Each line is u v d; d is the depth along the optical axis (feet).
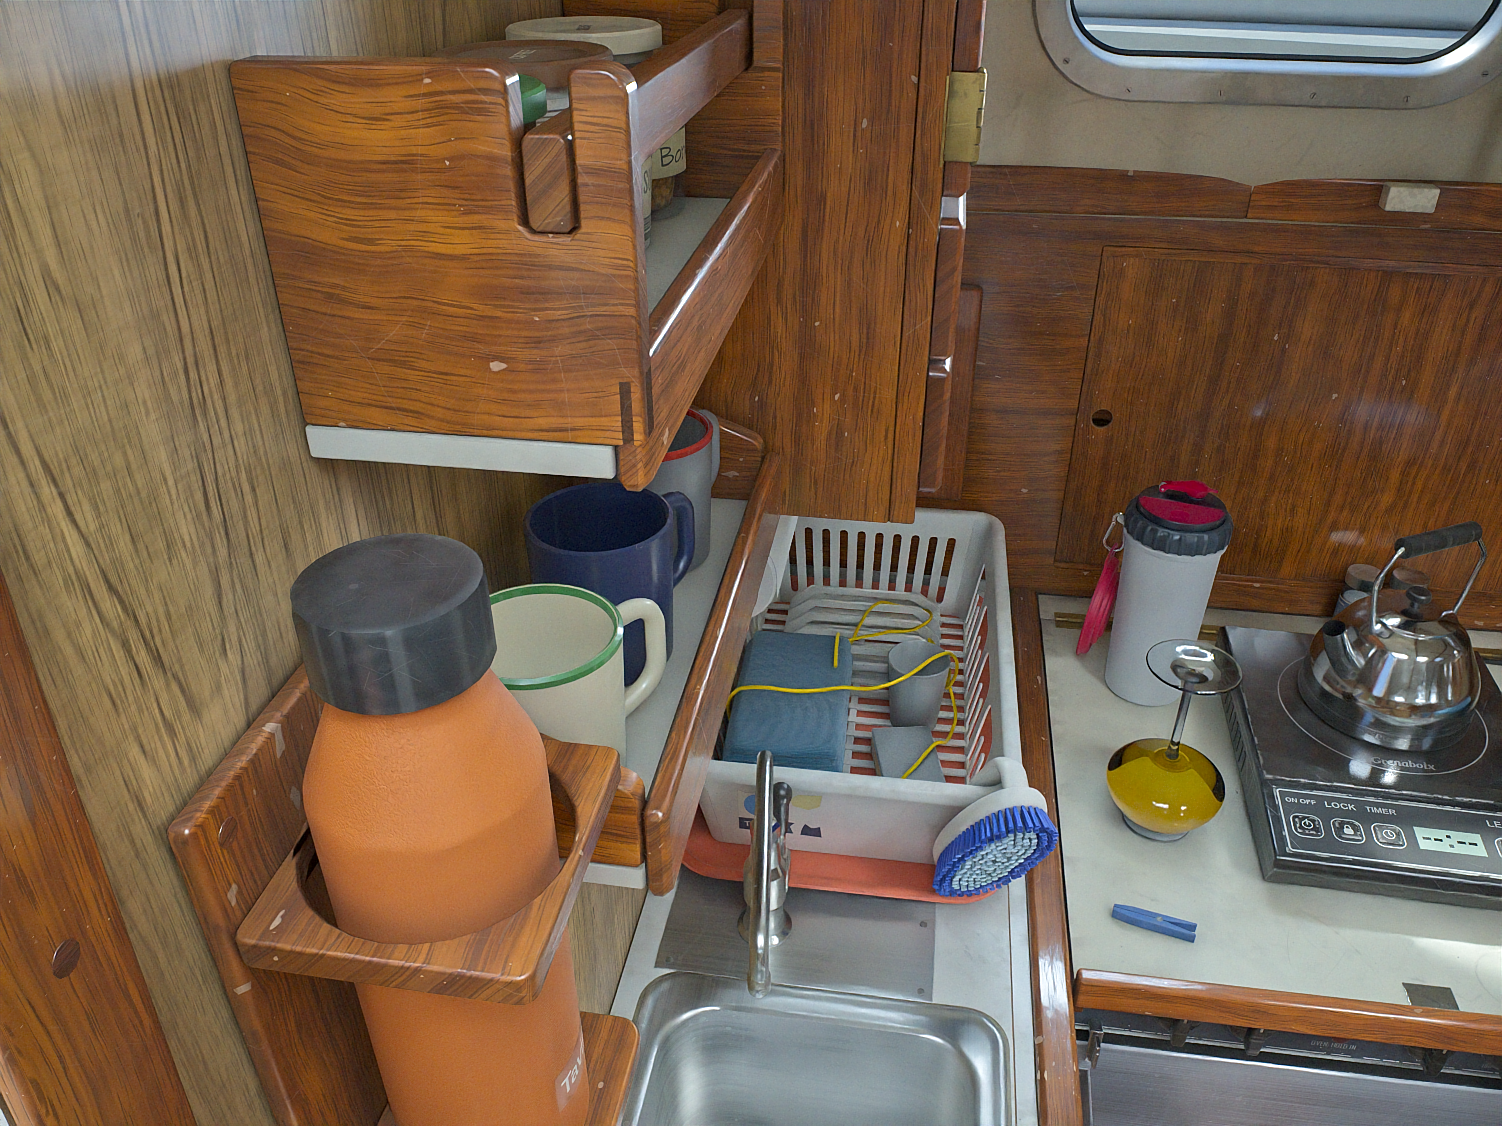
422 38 1.538
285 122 1.133
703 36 1.723
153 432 1.063
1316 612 4.712
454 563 1.159
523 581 2.134
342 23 1.332
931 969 3.215
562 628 1.763
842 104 2.166
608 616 1.685
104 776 1.034
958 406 4.430
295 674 1.323
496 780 1.190
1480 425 4.256
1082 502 4.640
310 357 1.267
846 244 2.304
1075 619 4.679
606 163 1.106
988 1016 3.083
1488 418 4.237
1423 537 3.535
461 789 1.164
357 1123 1.528
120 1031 1.021
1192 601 3.954
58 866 0.928
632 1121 2.817
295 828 1.310
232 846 1.185
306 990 1.363
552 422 1.263
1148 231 4.035
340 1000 1.453
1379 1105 3.779
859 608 4.504
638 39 1.687
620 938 3.172
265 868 1.252
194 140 1.085
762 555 2.327
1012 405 4.451
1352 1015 3.034
